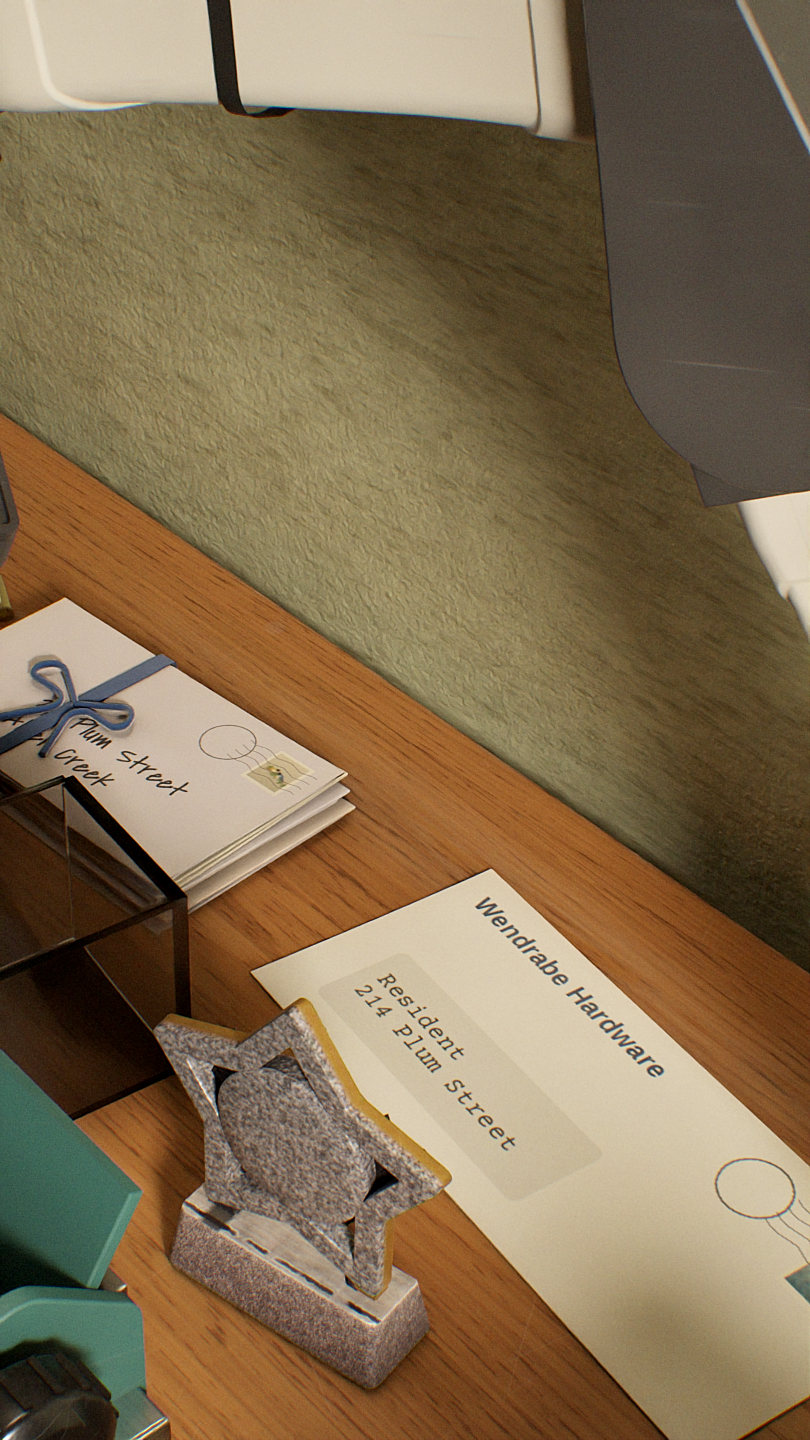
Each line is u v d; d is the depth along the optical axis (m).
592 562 0.857
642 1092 0.758
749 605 0.800
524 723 0.929
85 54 0.527
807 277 0.429
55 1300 0.509
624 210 0.445
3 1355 0.506
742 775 0.838
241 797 0.851
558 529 0.865
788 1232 0.711
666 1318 0.683
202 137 0.943
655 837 0.892
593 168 0.776
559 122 0.459
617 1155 0.735
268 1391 0.659
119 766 0.864
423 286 0.870
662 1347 0.675
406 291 0.879
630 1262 0.700
